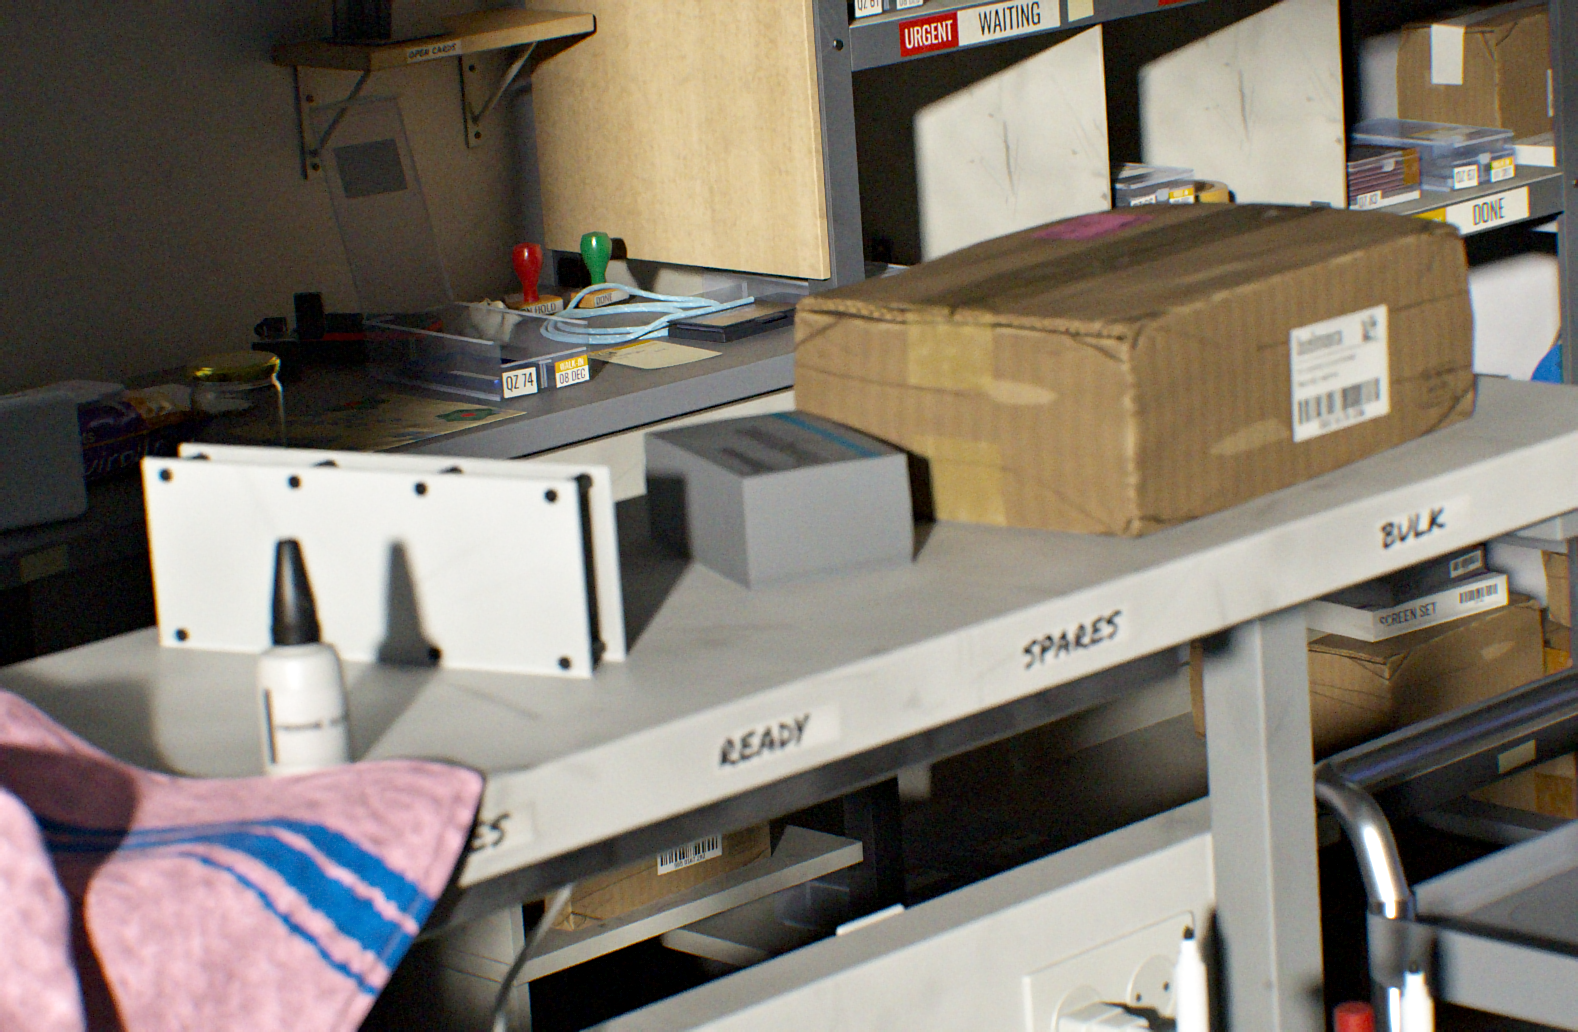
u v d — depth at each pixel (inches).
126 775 67.38
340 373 151.96
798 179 155.77
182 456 76.57
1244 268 81.61
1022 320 79.09
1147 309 78.74
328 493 74.09
